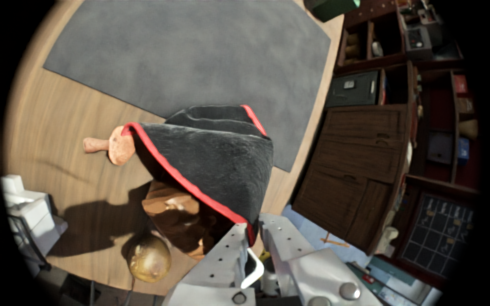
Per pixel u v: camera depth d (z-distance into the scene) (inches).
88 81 4.29
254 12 6.81
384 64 40.05
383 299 56.41
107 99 4.93
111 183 5.48
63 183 4.35
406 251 26.27
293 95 8.71
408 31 27.96
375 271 159.83
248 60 7.20
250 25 6.88
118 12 4.08
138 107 5.52
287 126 8.83
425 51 23.91
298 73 8.66
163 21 5.13
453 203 18.95
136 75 5.21
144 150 5.98
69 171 4.48
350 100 50.07
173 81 5.94
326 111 60.00
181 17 5.41
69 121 4.24
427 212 24.97
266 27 7.28
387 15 36.82
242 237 3.09
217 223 5.11
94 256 5.18
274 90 8.10
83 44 3.75
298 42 8.35
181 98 6.22
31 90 2.90
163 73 5.69
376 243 27.65
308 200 51.42
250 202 3.98
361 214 34.61
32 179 3.43
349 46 60.77
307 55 8.80
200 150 5.26
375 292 65.06
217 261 2.40
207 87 6.61
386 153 33.56
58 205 4.24
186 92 6.26
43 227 2.68
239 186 4.32
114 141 4.38
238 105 7.38
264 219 3.70
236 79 7.11
